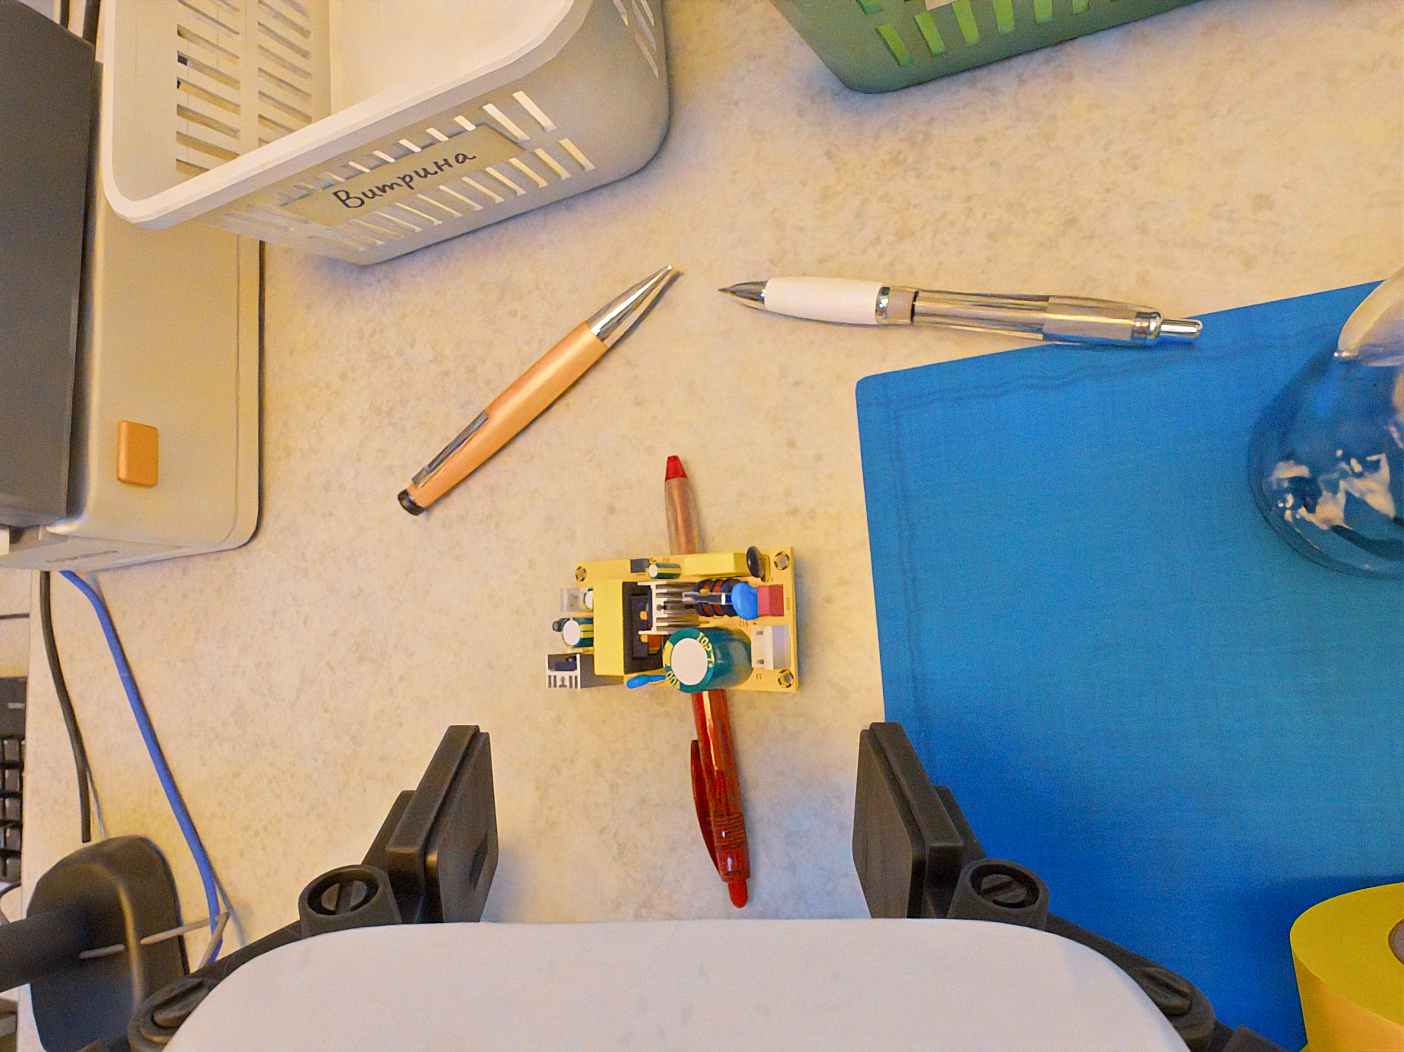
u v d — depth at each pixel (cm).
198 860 34.9
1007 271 24.3
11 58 28.4
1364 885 19.5
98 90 31.4
